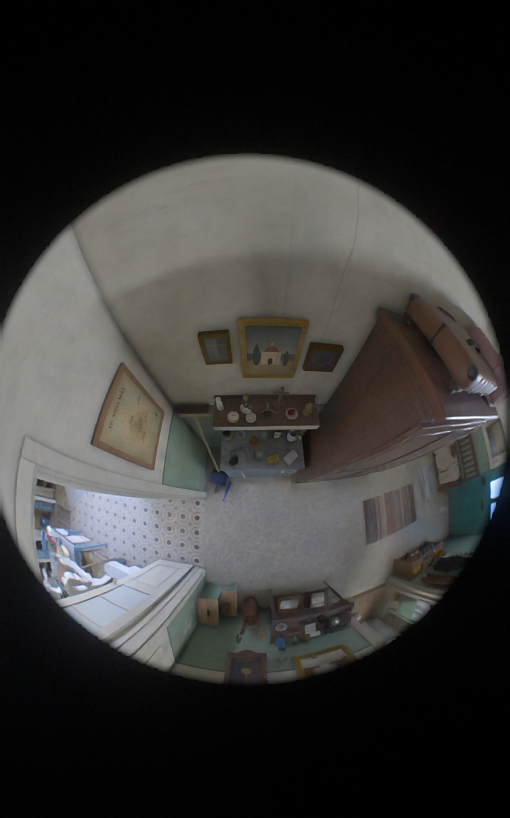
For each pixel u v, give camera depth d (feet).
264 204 0.757
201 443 6.688
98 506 6.348
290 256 1.286
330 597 4.413
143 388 2.722
